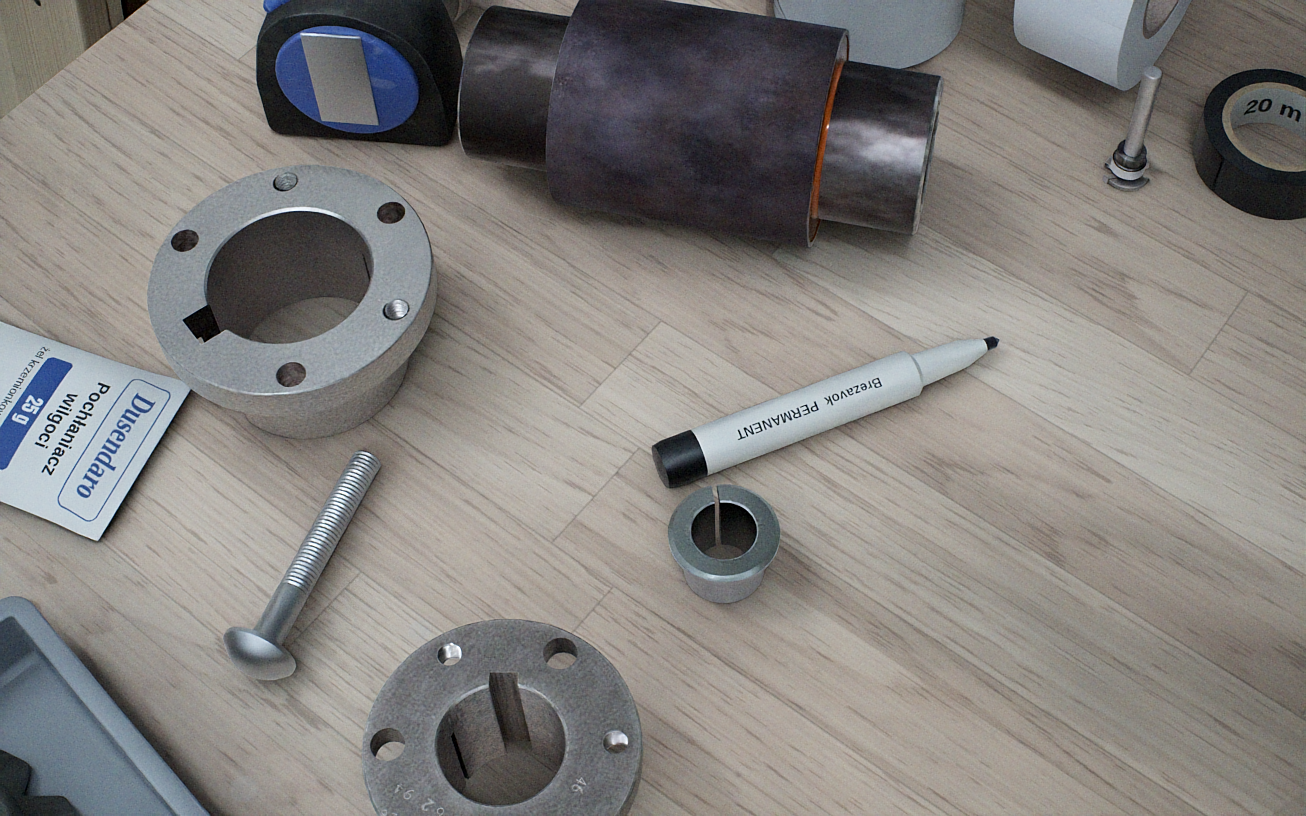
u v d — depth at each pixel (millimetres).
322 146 667
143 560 570
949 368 593
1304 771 520
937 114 617
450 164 661
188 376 555
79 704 536
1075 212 641
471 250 638
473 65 604
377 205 587
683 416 596
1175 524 568
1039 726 531
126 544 574
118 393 595
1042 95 673
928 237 636
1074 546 565
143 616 559
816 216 609
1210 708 532
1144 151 638
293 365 554
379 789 473
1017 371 603
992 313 617
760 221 598
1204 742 526
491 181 655
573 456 589
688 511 546
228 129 674
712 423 578
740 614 555
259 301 614
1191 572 558
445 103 646
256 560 570
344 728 536
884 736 531
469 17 704
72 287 633
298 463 590
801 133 576
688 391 602
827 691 540
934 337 612
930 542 567
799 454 587
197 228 584
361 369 551
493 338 616
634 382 604
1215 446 584
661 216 612
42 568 569
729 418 579
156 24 707
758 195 588
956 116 668
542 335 616
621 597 559
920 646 547
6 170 666
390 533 574
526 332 617
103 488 580
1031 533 568
